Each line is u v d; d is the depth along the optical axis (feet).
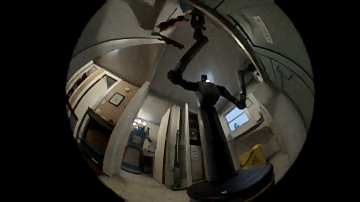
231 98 2.792
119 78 5.278
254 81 6.155
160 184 2.114
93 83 3.001
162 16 1.520
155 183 2.097
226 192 0.345
